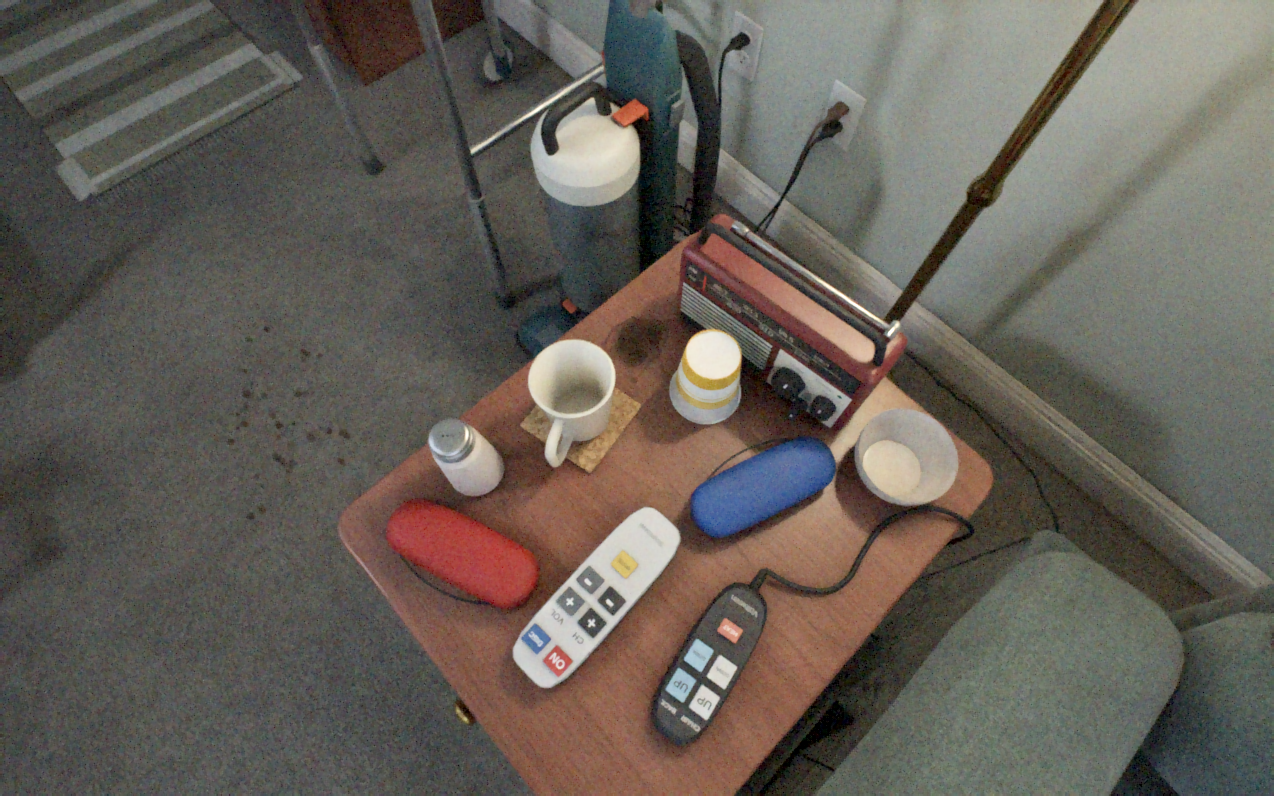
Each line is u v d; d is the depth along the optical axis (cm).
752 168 142.6
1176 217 83.9
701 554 63.0
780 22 110.8
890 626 95.0
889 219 121.9
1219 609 62.2
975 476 66.9
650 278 75.7
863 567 62.9
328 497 124.8
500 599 57.5
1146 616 57.8
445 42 175.7
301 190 154.4
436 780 106.4
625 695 57.9
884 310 138.5
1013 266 107.9
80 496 123.8
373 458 128.2
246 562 119.6
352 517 63.7
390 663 113.3
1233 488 104.3
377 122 163.6
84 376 133.8
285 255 146.9
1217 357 92.0
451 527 59.8
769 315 59.3
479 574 57.9
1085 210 92.3
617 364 71.1
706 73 80.4
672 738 54.9
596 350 60.6
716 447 67.5
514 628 59.9
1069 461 126.5
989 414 135.1
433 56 86.6
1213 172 77.5
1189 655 57.2
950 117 98.6
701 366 61.7
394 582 61.3
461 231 150.7
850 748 69.2
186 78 167.3
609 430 67.5
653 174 93.9
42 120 160.5
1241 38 67.6
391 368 136.2
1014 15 82.5
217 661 112.8
